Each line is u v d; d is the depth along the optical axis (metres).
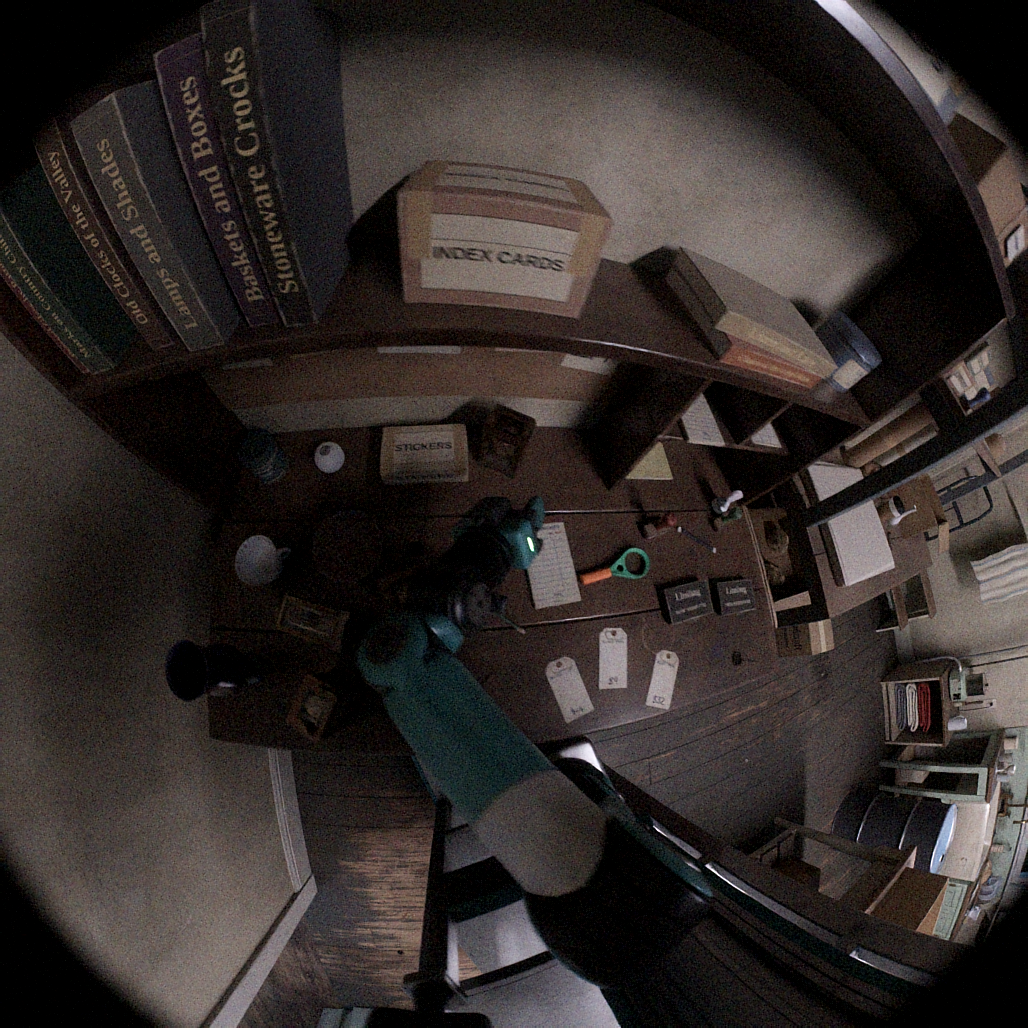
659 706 0.523
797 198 0.220
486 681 0.498
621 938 0.080
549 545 0.595
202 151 0.071
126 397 0.234
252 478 0.541
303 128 0.103
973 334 0.164
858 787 1.151
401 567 0.542
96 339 0.136
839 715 1.337
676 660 0.562
